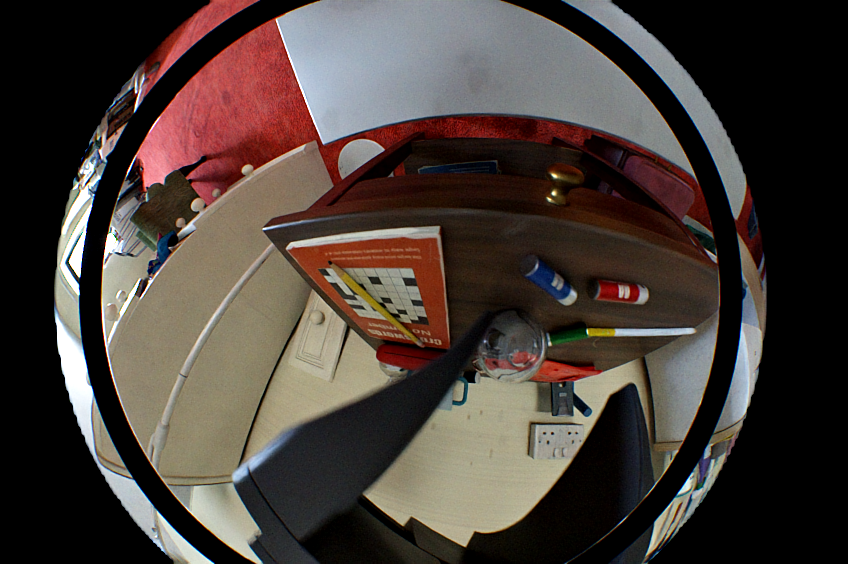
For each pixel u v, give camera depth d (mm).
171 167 551
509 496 247
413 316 179
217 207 287
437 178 157
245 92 313
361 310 199
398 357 278
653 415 213
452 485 291
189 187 509
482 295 137
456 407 402
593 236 68
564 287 89
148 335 155
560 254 85
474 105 52
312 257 133
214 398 297
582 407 271
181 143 421
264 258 341
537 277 87
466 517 236
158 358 172
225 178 690
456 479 298
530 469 274
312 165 554
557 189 101
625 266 71
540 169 320
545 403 357
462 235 96
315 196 613
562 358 211
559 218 71
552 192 107
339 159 578
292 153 506
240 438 346
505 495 251
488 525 213
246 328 415
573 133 314
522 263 95
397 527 51
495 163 338
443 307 150
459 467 314
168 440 139
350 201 155
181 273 230
